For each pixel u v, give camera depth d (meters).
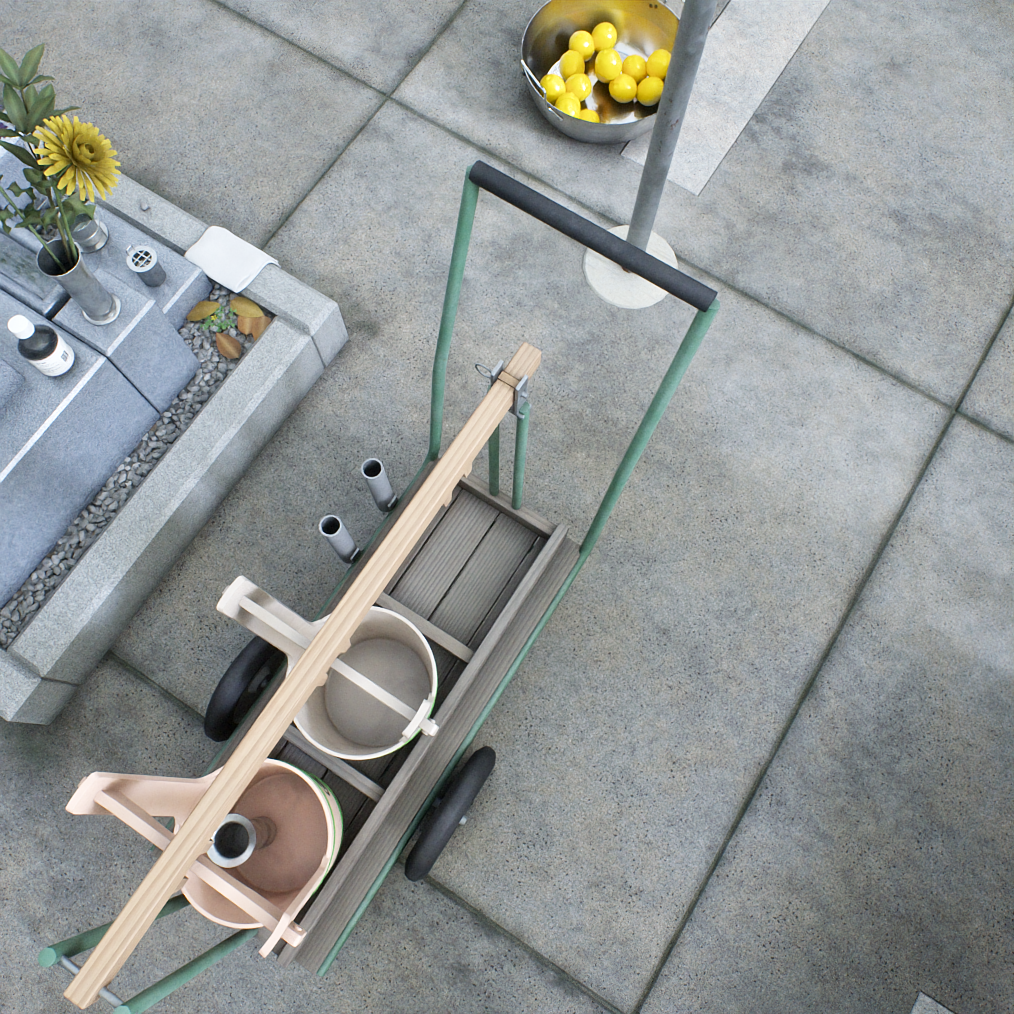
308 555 1.800
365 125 2.114
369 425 1.885
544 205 1.062
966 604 1.789
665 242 2.019
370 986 1.573
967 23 2.222
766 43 2.195
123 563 1.629
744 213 2.051
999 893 1.632
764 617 1.776
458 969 1.583
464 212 1.133
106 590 1.619
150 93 2.127
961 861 1.647
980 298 1.994
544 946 1.596
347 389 1.908
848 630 1.770
